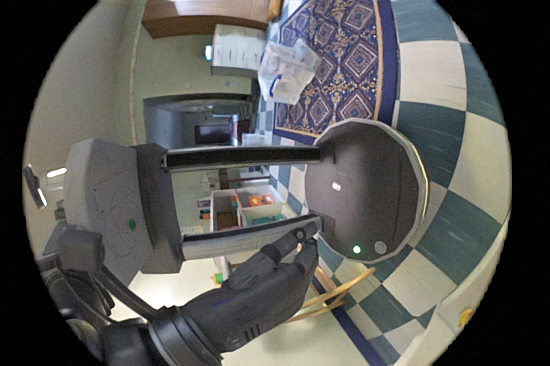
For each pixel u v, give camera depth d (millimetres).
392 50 299
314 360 382
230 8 1032
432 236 281
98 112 1017
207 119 6893
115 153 208
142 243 284
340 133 489
